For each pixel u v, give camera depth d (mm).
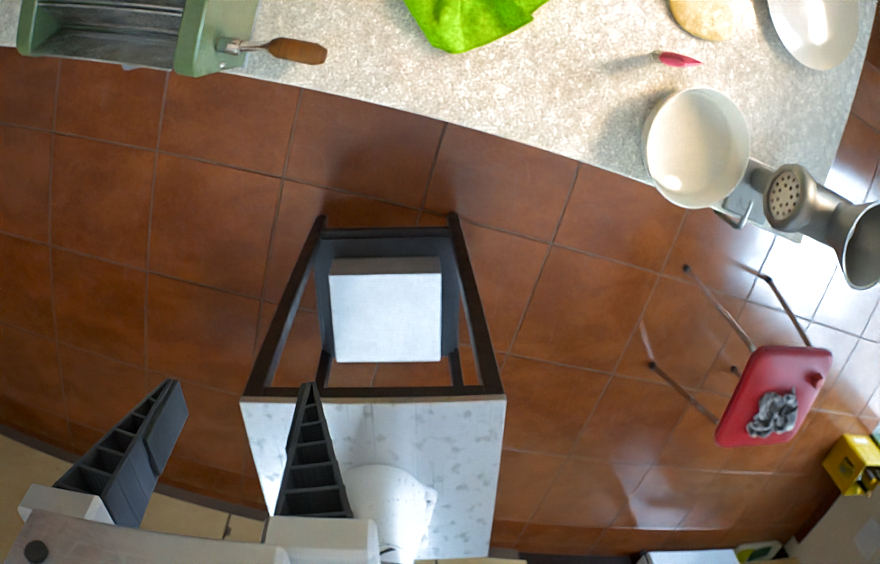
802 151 621
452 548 903
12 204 1410
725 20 538
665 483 2016
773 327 1704
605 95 594
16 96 1261
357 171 1433
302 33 554
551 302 1622
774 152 623
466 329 1652
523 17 532
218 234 1494
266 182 1435
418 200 1474
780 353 1195
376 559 111
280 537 110
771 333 1715
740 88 586
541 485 1968
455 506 851
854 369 1831
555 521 2073
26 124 1303
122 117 1328
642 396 1799
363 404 751
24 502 107
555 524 2082
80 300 1569
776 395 1216
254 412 754
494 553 2103
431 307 1331
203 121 1352
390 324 1348
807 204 459
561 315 1643
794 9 531
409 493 786
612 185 1468
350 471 802
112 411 1771
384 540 688
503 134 613
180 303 1585
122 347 1650
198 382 1715
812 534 2222
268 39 555
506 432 1838
